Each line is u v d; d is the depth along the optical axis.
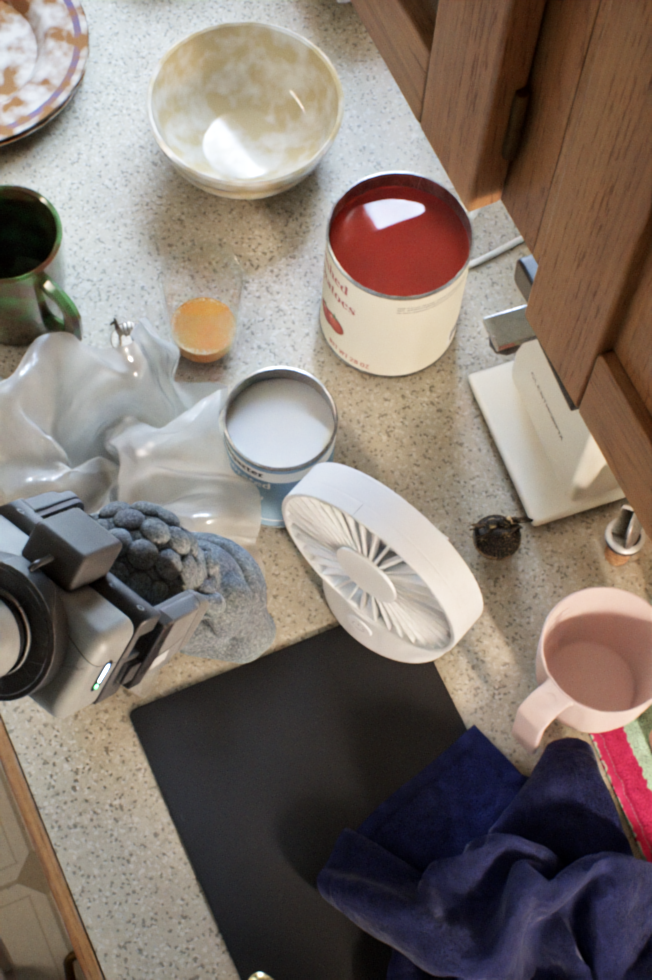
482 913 1.233
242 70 1.528
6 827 2.224
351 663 1.351
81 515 0.942
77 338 1.398
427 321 1.379
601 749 1.329
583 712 1.266
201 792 1.309
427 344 1.413
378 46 0.987
